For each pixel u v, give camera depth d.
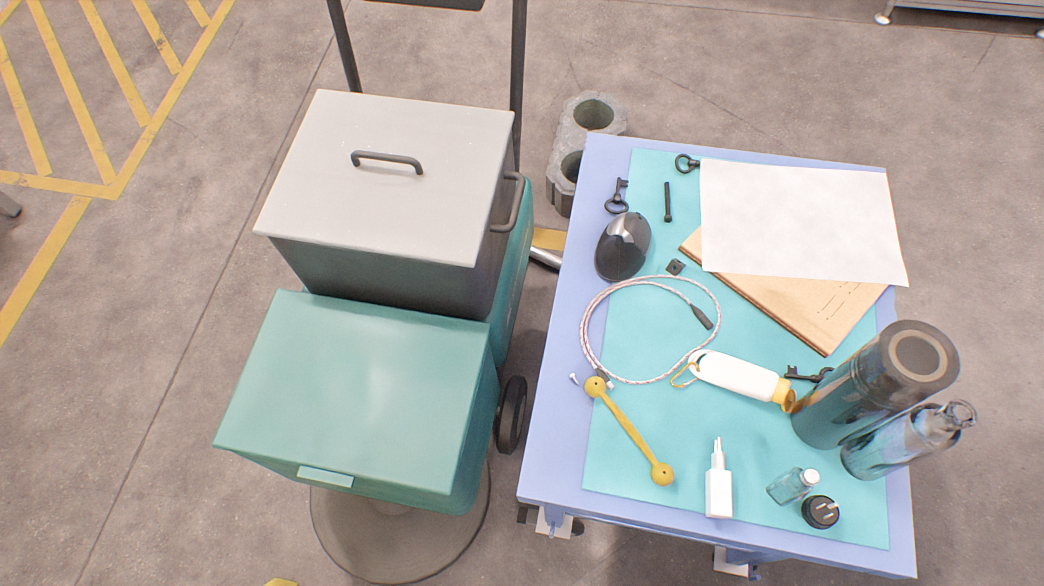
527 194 1.402
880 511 0.770
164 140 2.185
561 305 0.925
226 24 2.446
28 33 2.485
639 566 1.484
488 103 2.183
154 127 2.215
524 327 1.784
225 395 1.738
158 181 2.102
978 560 1.451
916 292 1.768
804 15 2.297
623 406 0.848
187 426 1.703
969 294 1.757
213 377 1.765
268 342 1.171
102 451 1.683
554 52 2.279
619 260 0.911
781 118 2.082
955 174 1.943
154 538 1.573
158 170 2.124
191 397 1.741
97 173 2.132
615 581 1.472
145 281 1.923
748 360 0.868
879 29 2.245
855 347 0.868
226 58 2.358
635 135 2.082
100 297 1.906
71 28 2.485
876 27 2.250
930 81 2.121
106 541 1.576
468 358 1.135
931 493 1.523
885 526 0.762
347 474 1.055
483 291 1.157
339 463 1.060
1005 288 1.759
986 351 1.679
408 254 1.035
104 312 1.881
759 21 2.296
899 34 2.228
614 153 1.049
